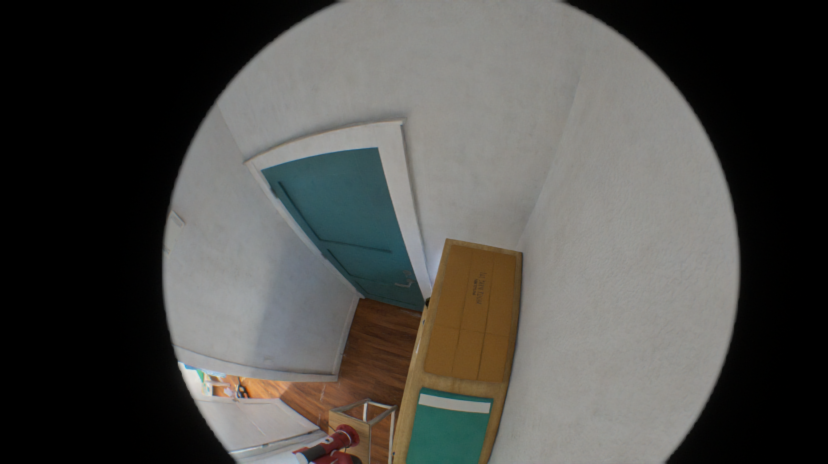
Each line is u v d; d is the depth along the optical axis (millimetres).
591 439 127
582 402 185
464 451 418
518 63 247
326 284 1711
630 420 89
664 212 107
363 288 2117
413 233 936
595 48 115
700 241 60
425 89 357
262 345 865
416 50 248
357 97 372
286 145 475
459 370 541
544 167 505
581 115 267
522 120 392
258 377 748
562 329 323
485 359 556
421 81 334
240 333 669
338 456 633
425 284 1481
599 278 237
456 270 689
